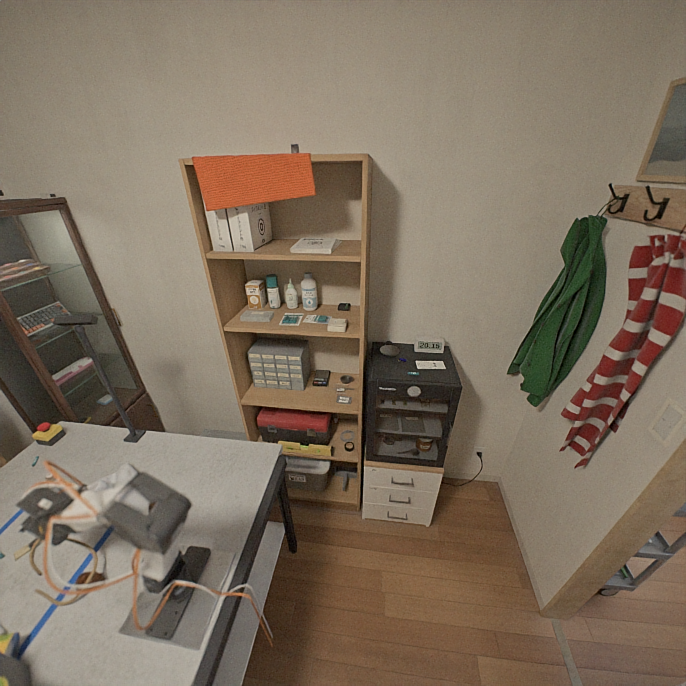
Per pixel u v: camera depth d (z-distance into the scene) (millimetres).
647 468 842
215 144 1141
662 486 799
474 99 974
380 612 1320
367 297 1254
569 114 959
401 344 1426
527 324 1342
